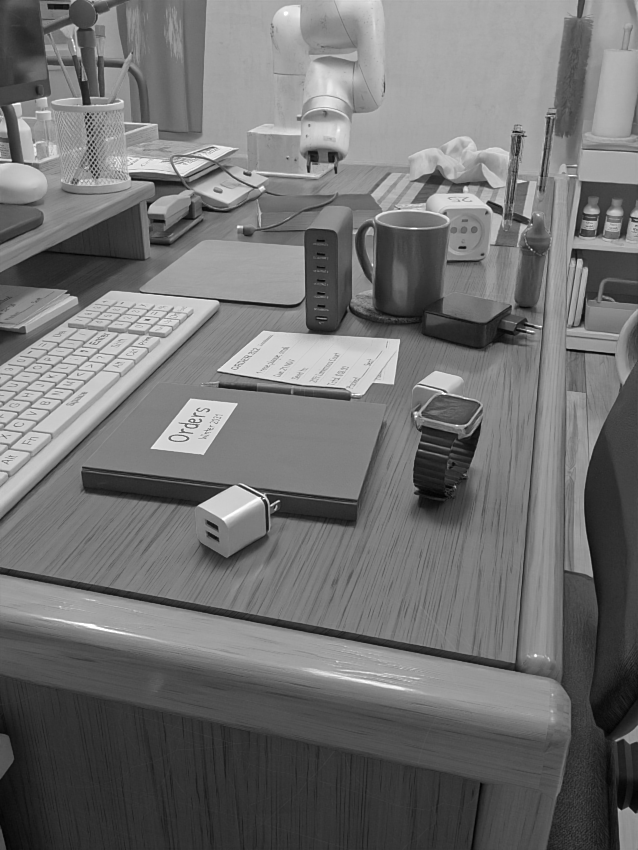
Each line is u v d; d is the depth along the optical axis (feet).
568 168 8.786
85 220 2.969
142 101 5.263
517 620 1.543
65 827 1.771
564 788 2.362
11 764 1.720
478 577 1.654
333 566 1.681
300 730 1.442
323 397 2.342
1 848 1.720
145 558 1.697
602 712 1.939
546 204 4.528
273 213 3.933
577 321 8.902
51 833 1.795
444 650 1.473
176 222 3.980
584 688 2.718
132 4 8.692
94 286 3.218
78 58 5.253
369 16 4.021
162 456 1.959
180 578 1.641
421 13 8.489
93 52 3.614
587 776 2.411
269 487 1.843
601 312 8.751
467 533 1.787
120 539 1.754
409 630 1.516
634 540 2.310
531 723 1.332
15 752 1.698
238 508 1.694
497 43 8.434
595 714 2.001
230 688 1.440
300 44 4.823
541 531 1.799
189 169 4.170
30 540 1.748
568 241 8.488
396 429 2.204
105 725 1.587
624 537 2.417
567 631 2.944
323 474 1.895
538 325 2.757
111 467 1.912
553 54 8.351
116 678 1.504
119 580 1.634
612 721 1.925
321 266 2.719
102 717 1.578
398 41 8.660
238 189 4.474
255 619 1.555
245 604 1.574
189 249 3.682
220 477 1.879
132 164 4.188
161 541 1.750
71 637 1.503
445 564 1.690
